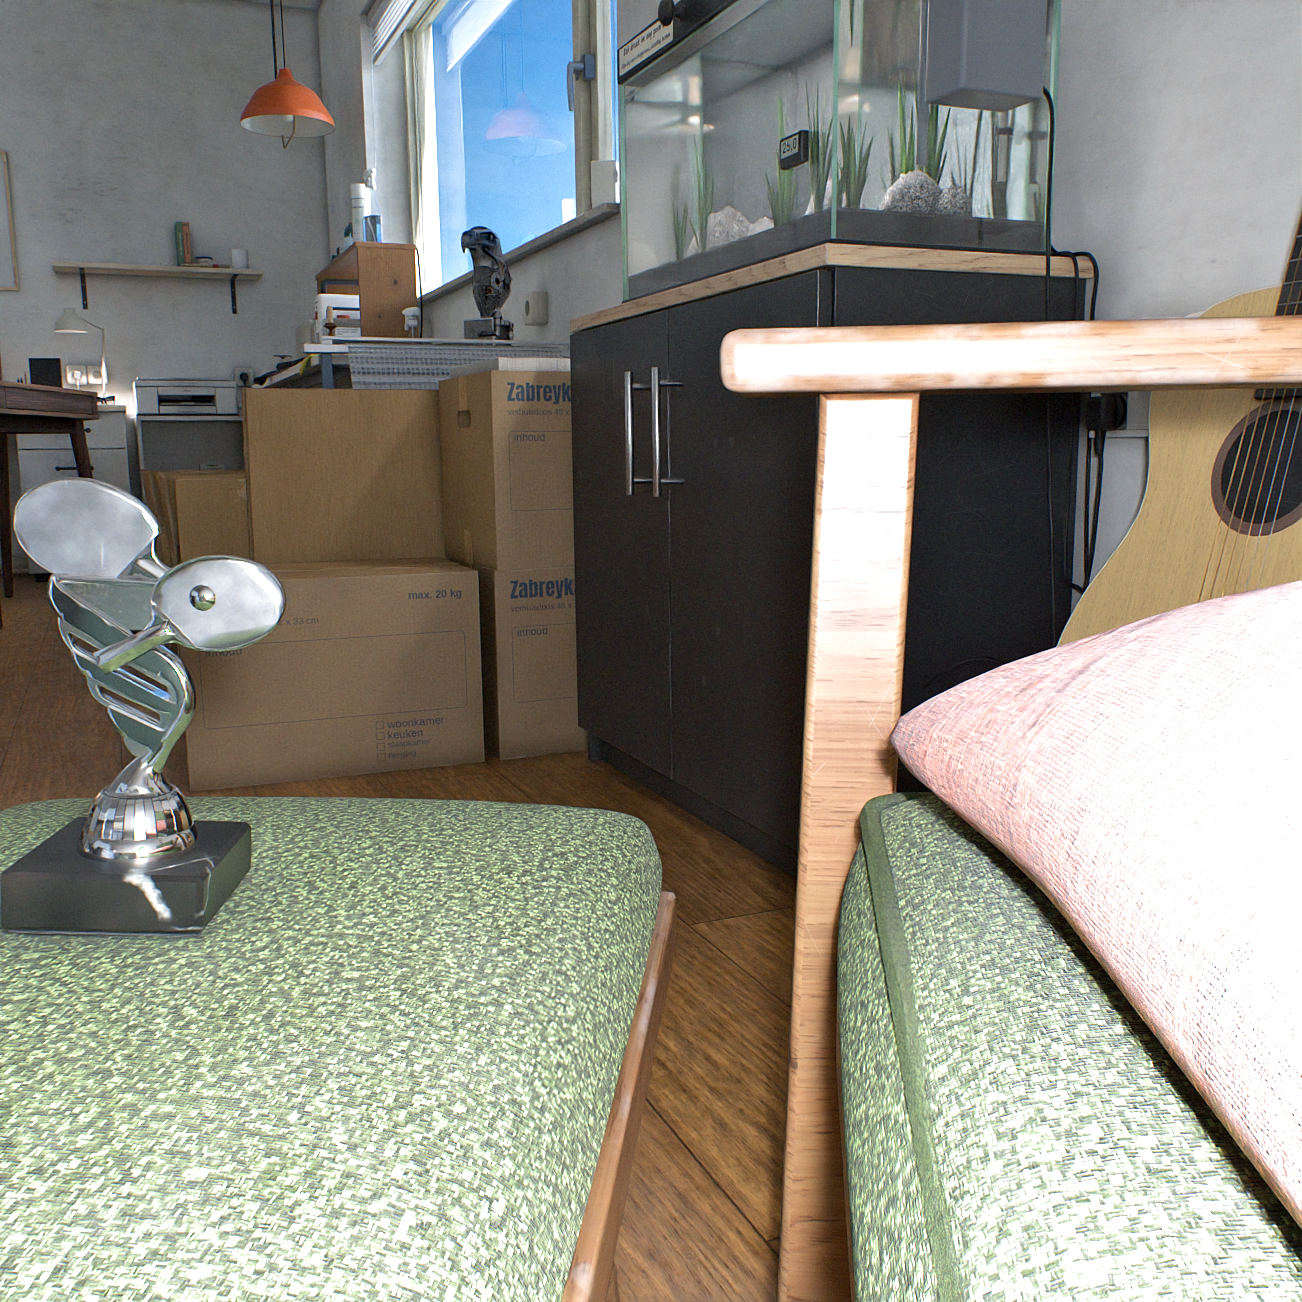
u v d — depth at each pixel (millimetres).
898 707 521
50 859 415
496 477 2082
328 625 2022
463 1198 292
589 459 1988
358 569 2153
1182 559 1054
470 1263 274
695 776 1705
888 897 374
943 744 358
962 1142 237
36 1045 337
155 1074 323
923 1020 292
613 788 1970
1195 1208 199
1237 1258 186
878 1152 269
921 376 482
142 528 421
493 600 2121
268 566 2231
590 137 3439
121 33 5685
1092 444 1507
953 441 1415
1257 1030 176
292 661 2010
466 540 2252
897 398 500
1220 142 1306
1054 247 1541
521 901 464
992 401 1428
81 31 5623
